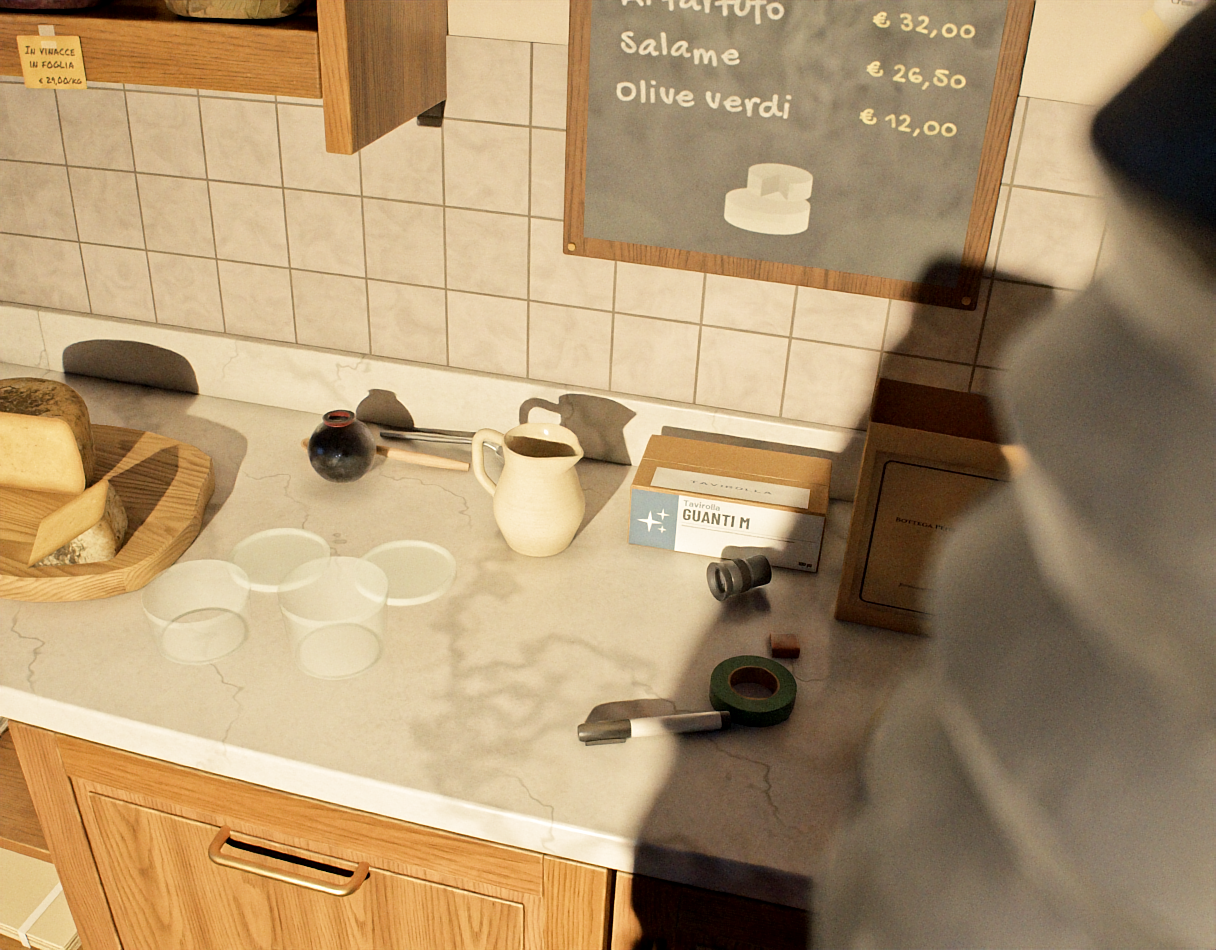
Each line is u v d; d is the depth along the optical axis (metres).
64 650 1.099
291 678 1.085
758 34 1.160
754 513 1.248
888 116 1.169
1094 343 0.068
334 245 1.411
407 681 1.090
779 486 1.274
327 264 1.426
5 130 1.441
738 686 1.107
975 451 1.068
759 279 1.290
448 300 1.411
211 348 1.513
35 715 1.053
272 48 1.049
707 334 1.352
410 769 0.994
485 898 1.026
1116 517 0.060
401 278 1.411
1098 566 0.061
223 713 1.039
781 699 1.065
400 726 1.039
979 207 1.192
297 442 1.460
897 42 1.131
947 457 1.079
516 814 0.958
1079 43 1.109
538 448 1.279
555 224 1.330
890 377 1.323
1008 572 0.077
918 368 1.310
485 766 1.002
